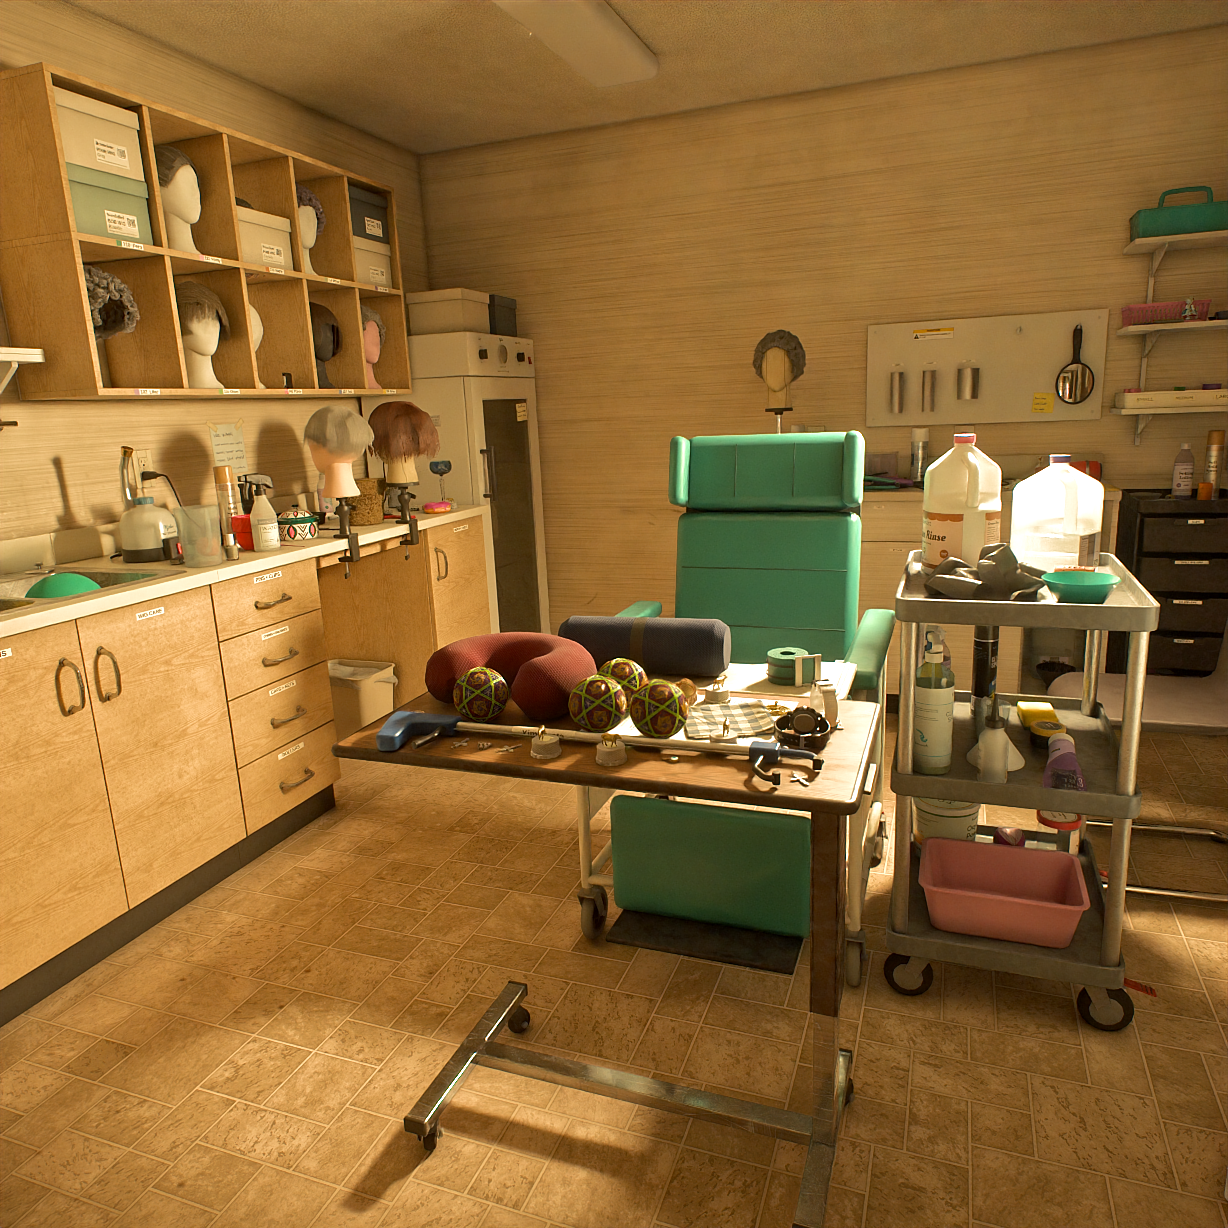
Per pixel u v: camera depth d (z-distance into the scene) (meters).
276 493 3.354
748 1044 1.755
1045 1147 1.487
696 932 1.907
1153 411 3.107
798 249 3.646
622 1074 1.557
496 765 1.250
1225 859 2.354
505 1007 1.745
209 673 2.347
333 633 3.542
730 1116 1.459
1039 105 3.250
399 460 3.051
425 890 2.375
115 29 2.650
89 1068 1.769
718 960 1.824
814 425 3.782
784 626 2.299
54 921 1.964
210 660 2.348
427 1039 1.809
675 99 3.522
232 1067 1.754
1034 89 3.245
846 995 1.886
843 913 1.345
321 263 3.313
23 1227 1.421
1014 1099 1.590
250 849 2.566
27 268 2.310
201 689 2.324
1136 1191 1.398
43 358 2.315
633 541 4.187
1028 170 3.307
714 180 3.699
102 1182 1.500
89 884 2.041
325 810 2.870
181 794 2.277
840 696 1.526
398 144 3.947
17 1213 1.447
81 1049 1.824
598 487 4.187
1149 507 3.033
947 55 3.187
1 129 2.237
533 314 4.106
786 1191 1.426
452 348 3.564
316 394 3.130
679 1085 1.526
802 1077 1.663
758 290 3.737
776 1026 1.802
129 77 2.701
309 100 3.355
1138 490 3.369
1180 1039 1.717
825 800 1.094
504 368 3.827
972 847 1.988
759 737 1.306
